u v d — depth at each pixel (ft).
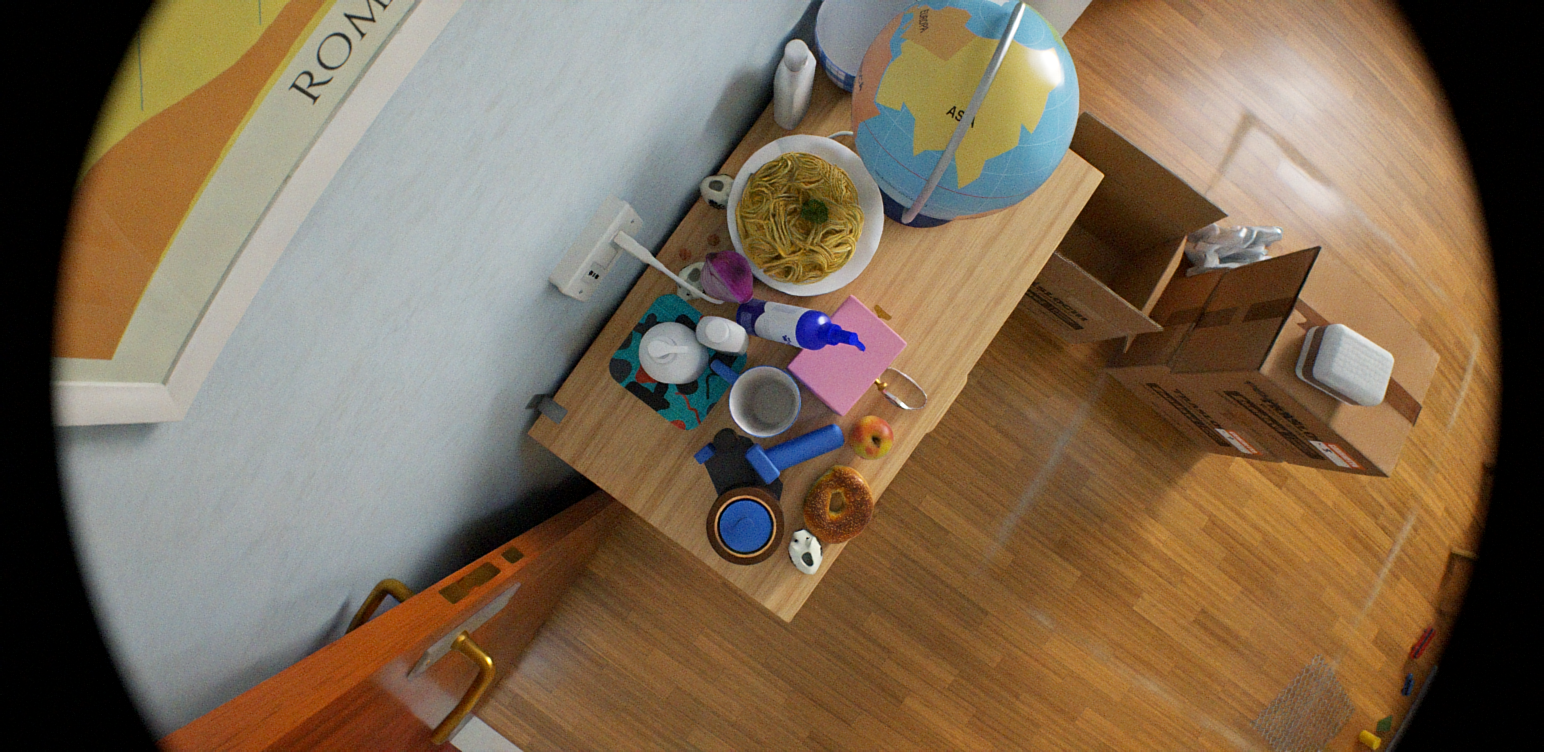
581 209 2.027
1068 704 5.512
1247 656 5.522
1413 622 5.524
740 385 2.627
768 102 3.064
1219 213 4.212
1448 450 5.574
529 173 1.619
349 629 2.192
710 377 2.898
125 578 1.060
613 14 1.477
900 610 5.537
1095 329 4.929
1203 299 4.701
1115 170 4.553
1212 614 5.534
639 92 1.859
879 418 2.771
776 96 2.643
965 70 1.879
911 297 2.912
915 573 5.546
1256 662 5.520
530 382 2.632
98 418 0.774
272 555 1.585
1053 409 5.586
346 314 1.307
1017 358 5.598
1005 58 1.864
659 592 5.541
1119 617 5.534
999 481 5.568
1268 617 5.532
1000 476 5.570
